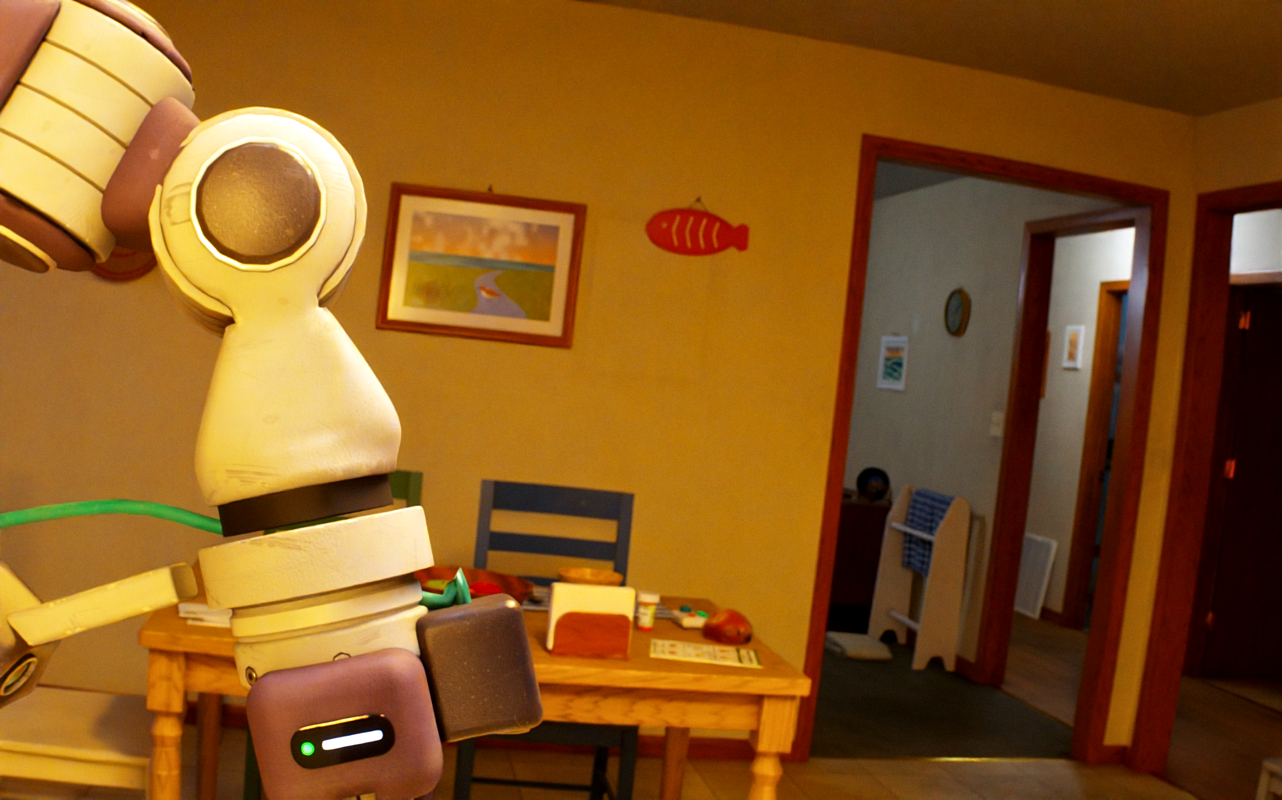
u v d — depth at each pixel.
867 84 4.373
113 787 3.377
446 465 4.186
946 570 6.176
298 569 0.237
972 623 6.139
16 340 3.904
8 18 0.226
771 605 4.416
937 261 6.968
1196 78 4.077
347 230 0.248
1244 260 6.292
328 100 4.047
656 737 4.361
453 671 0.252
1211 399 4.565
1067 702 5.712
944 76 4.424
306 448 0.243
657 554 4.332
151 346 3.989
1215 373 4.562
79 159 0.235
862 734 4.904
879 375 7.624
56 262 0.248
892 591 6.792
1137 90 4.373
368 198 4.090
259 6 3.986
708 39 4.262
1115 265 7.572
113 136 0.240
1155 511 4.678
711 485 4.352
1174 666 4.603
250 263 0.239
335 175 0.248
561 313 4.218
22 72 0.231
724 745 4.403
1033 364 5.940
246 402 0.241
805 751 4.463
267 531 3.359
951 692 5.750
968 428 6.411
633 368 4.281
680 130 4.263
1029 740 4.991
